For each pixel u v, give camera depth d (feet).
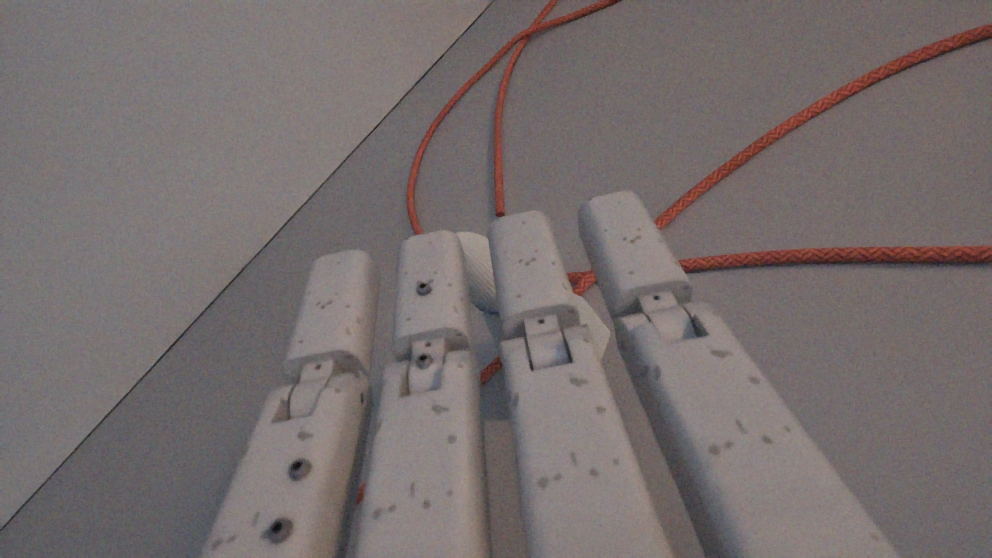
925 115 0.590
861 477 0.435
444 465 0.185
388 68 1.383
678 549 0.476
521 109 1.072
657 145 0.796
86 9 0.956
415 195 1.101
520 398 0.205
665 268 0.254
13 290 1.061
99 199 1.091
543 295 0.256
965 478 0.401
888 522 0.410
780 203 0.625
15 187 0.996
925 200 0.537
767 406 0.178
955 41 0.608
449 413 0.206
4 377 1.114
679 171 0.741
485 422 0.671
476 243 0.430
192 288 1.292
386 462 0.192
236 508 0.188
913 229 0.527
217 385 1.087
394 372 0.241
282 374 0.982
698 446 0.172
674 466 0.189
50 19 0.931
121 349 1.244
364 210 1.185
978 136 0.545
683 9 0.967
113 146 1.068
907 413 0.444
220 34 1.107
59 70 0.967
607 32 1.065
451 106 1.238
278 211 1.352
